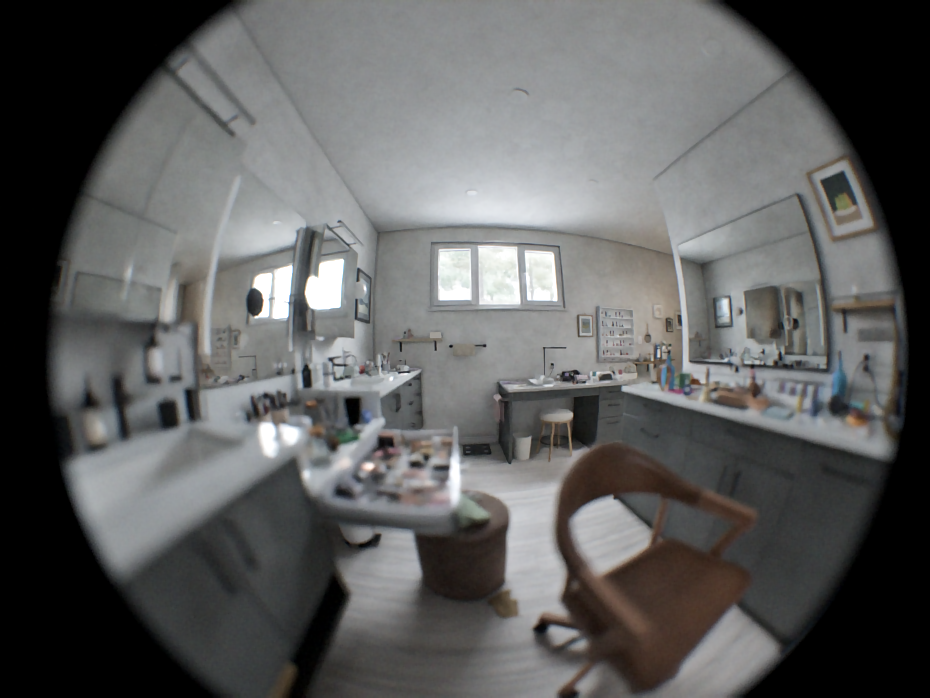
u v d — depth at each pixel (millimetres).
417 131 1267
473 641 553
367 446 1054
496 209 2540
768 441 443
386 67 650
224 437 421
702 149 863
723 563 309
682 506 850
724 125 558
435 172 1812
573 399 3125
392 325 2952
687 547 463
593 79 703
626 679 142
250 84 307
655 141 1068
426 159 1615
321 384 1511
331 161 1384
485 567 807
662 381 1312
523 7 299
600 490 742
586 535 1218
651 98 689
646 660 154
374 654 418
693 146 930
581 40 442
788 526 222
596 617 349
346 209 1872
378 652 434
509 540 1279
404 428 1955
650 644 191
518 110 1085
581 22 325
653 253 3176
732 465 606
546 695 249
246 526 271
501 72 763
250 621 138
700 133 771
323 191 1403
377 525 593
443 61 671
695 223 1229
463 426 3038
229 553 195
